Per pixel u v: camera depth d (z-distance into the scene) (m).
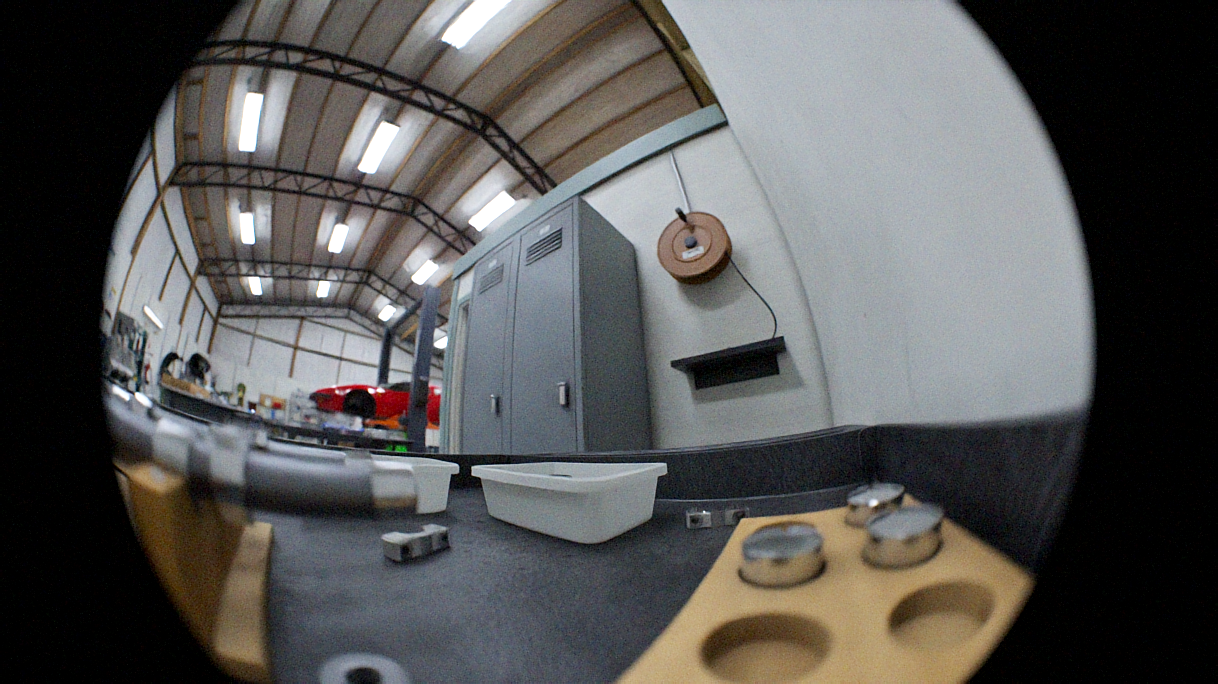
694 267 1.137
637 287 1.424
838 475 0.249
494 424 1.139
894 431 0.175
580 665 0.069
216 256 2.949
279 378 6.317
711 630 0.062
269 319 6.257
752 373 1.035
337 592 0.079
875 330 0.306
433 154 4.233
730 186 1.243
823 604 0.055
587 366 0.959
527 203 5.392
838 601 0.052
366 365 9.390
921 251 0.141
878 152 0.147
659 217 1.459
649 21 2.087
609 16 2.275
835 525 0.114
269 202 3.100
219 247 2.924
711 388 1.124
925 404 0.174
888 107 0.097
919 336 0.177
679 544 0.200
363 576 0.107
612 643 0.084
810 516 0.142
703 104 3.053
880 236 0.214
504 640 0.082
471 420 1.249
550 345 1.040
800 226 0.656
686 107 3.469
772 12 0.149
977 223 0.061
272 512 0.052
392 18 1.477
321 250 5.464
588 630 0.094
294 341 7.066
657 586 0.134
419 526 0.229
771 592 0.074
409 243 6.428
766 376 1.001
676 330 1.272
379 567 0.125
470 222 5.586
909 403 0.214
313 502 0.065
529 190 5.119
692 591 0.122
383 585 0.105
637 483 0.264
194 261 2.238
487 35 2.309
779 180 0.690
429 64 2.448
